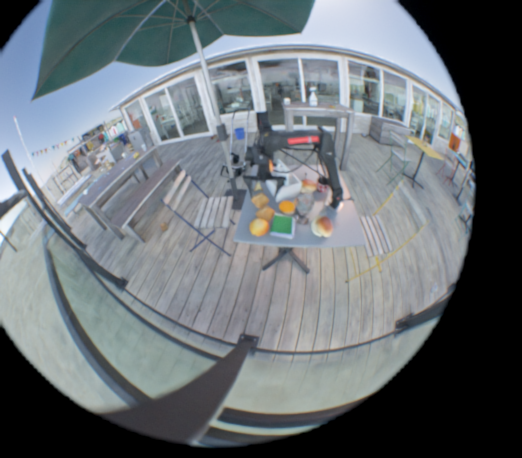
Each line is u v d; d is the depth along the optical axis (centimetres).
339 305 66.3
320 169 93.5
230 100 1014.0
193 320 91.7
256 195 84.5
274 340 65.2
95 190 170.6
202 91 365.8
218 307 98.8
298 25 84.6
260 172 53.4
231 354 29.7
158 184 197.9
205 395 5.8
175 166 232.1
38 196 106.3
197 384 8.6
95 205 148.0
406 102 121.0
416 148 144.7
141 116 569.7
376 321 33.7
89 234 211.7
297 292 91.3
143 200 172.7
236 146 345.1
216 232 165.3
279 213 74.9
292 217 66.9
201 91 366.5
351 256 93.3
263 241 64.7
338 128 183.9
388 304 36.5
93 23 29.9
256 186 94.5
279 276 108.1
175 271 134.9
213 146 376.6
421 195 75.8
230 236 156.6
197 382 9.2
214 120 416.6
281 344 60.6
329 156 46.7
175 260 145.8
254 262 125.9
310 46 176.0
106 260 157.6
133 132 497.2
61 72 49.2
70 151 547.7
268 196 87.0
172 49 158.0
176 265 140.6
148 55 136.1
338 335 46.4
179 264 141.0
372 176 153.9
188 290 116.1
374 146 211.6
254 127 392.7
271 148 51.3
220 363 20.1
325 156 47.2
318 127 47.9
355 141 246.0
